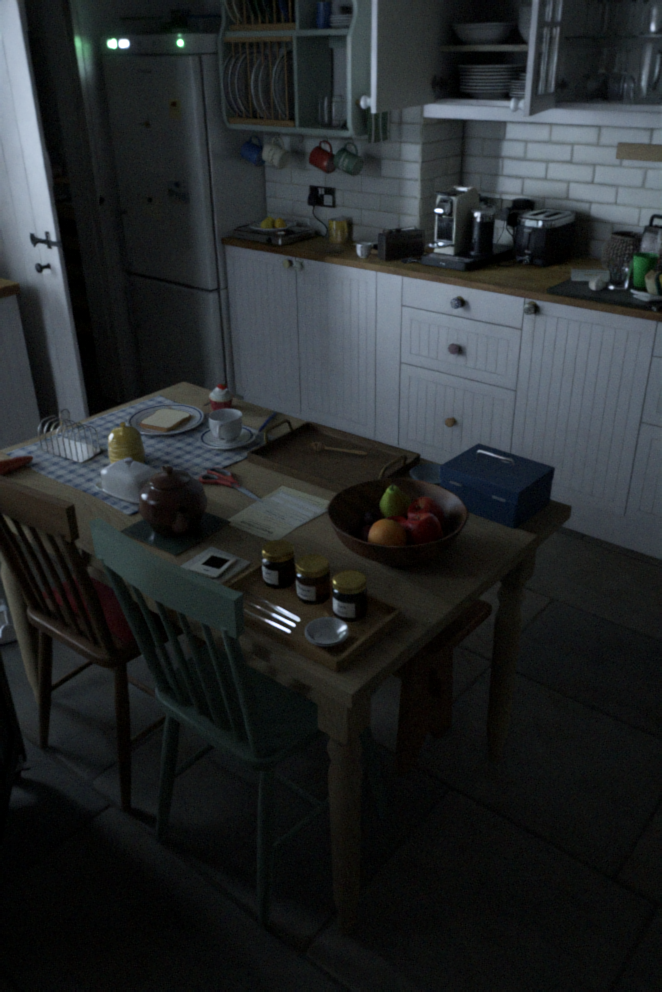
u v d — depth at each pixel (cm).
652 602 286.9
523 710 241.9
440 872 195.4
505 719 216.4
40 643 218.0
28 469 211.4
